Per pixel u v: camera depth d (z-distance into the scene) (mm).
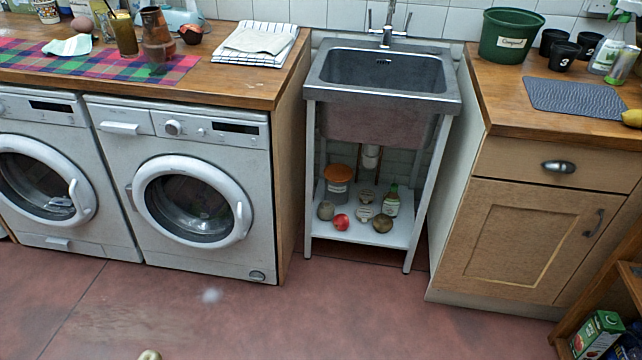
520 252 1392
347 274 1799
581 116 1122
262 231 1518
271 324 1600
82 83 1221
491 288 1524
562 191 1199
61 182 1841
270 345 1533
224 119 1220
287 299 1691
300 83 1524
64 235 1751
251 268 1679
